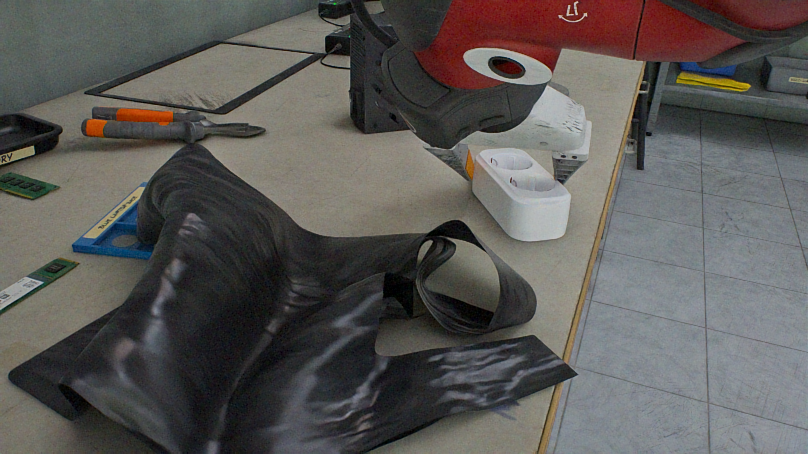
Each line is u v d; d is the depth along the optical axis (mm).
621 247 2079
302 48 1113
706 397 1492
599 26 280
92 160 676
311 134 764
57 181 630
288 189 634
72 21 856
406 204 615
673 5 245
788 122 3221
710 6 240
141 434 323
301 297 474
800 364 1607
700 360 1606
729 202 2398
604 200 639
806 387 1535
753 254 2071
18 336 428
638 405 1462
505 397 392
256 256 441
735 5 226
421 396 379
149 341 338
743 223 2256
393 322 456
